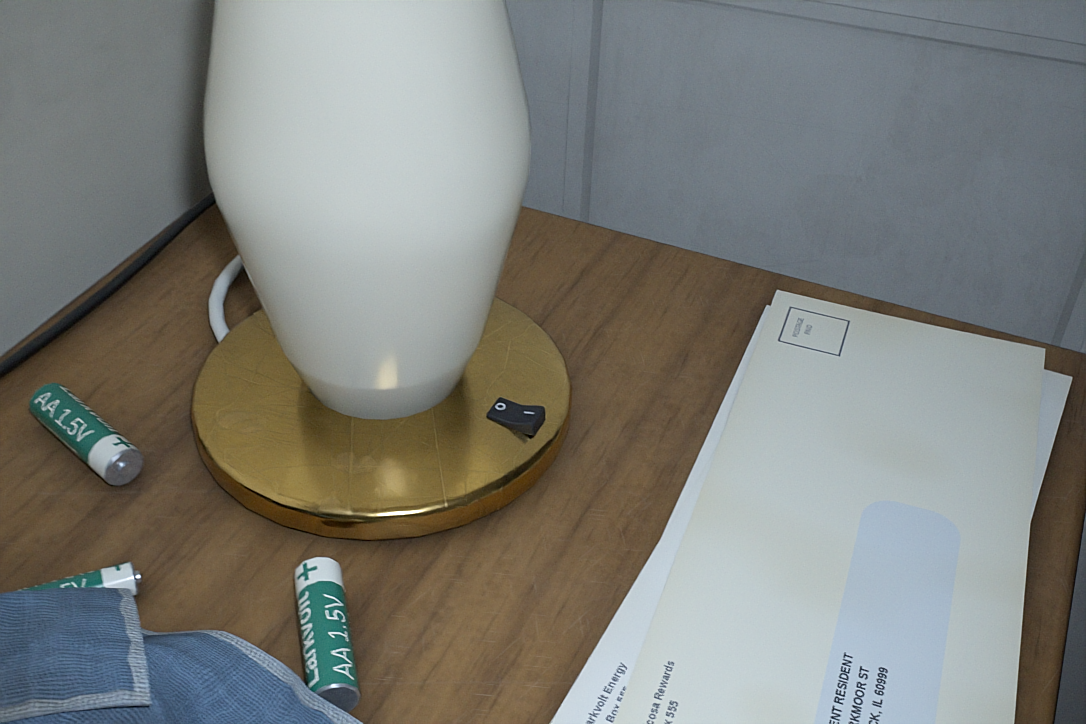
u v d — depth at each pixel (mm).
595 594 404
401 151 352
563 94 710
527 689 374
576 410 472
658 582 403
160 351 492
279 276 385
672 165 724
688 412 474
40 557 409
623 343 505
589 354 499
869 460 448
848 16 632
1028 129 643
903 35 634
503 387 454
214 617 392
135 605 359
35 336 496
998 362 492
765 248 735
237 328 481
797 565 408
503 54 368
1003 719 364
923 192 682
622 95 710
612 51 696
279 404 442
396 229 363
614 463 451
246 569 407
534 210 580
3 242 511
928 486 438
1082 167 645
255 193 364
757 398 471
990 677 376
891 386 480
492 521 427
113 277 529
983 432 460
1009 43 614
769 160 702
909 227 697
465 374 455
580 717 362
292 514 413
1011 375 486
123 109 555
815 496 433
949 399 475
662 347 504
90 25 522
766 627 388
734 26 664
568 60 697
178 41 577
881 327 508
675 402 478
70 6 509
